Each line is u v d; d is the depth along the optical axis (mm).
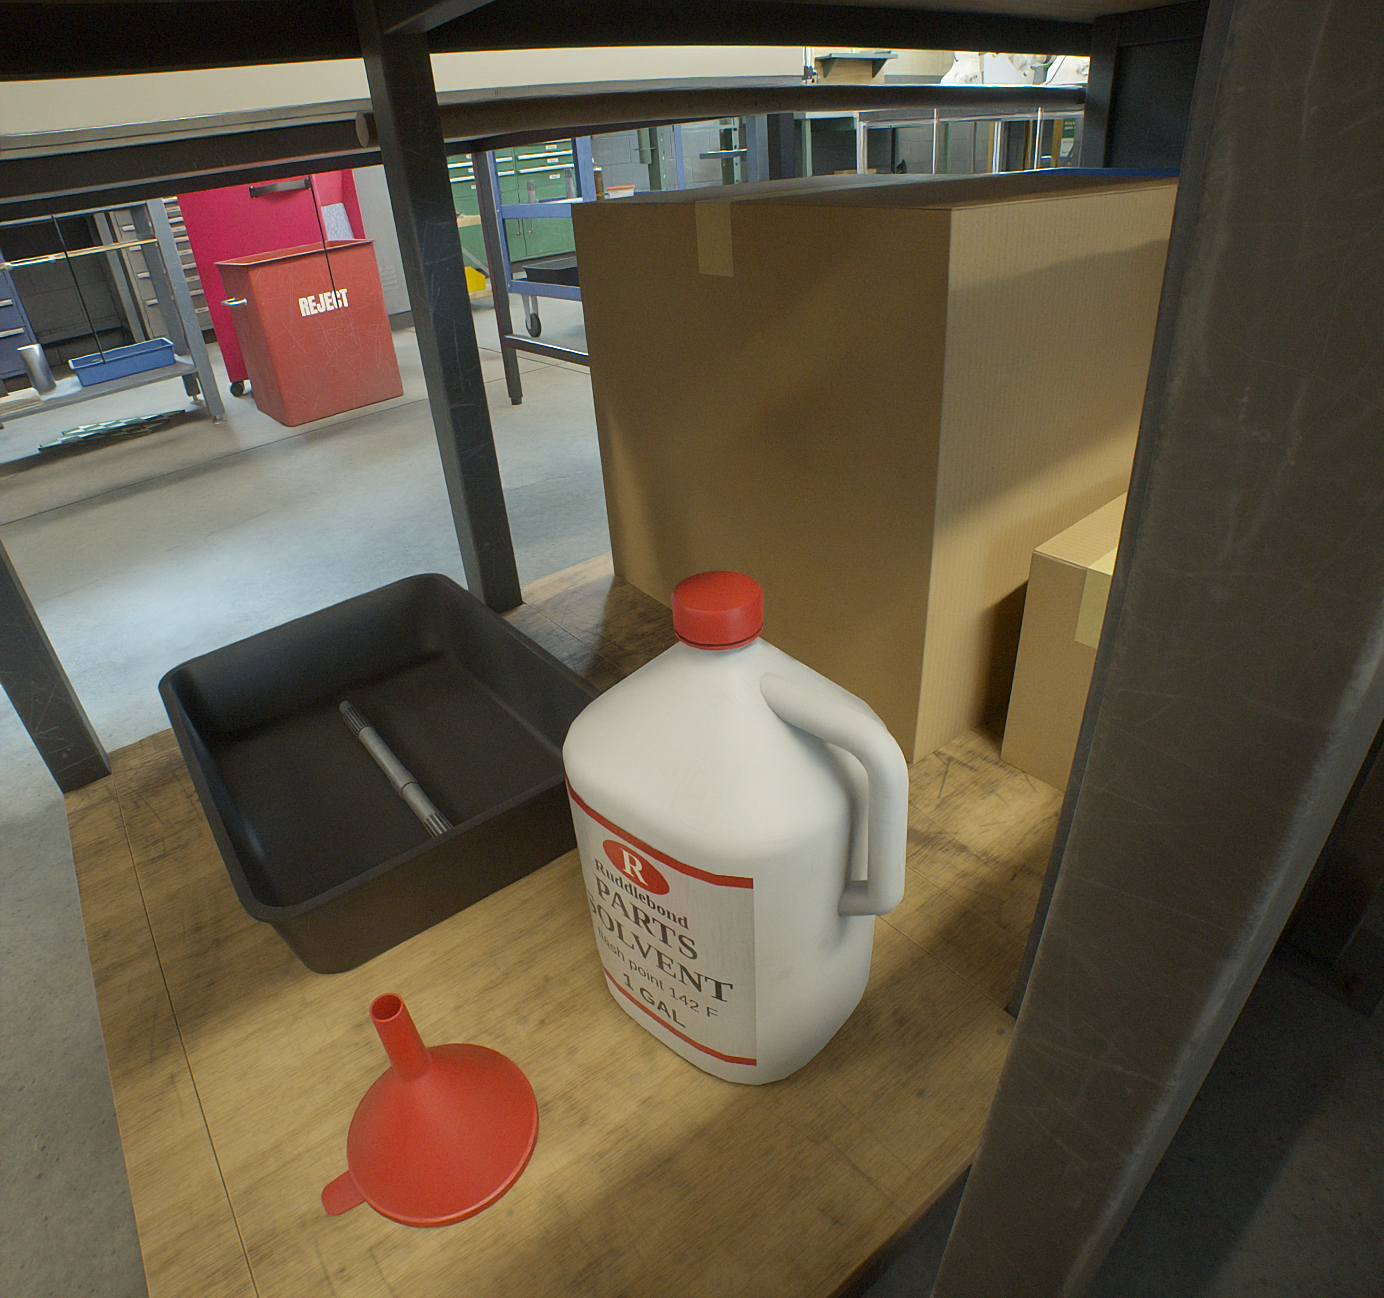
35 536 2074
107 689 1362
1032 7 1212
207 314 4470
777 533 779
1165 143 1352
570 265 3558
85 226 4501
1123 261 623
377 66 733
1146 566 149
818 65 7007
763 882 396
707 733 407
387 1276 413
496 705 859
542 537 1720
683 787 404
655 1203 437
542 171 5436
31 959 868
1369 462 113
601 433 994
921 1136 454
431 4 629
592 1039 531
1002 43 1325
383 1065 524
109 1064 532
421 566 1657
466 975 582
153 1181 462
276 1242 430
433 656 953
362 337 2725
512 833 620
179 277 2616
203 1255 425
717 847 390
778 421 721
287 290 2521
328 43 781
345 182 3393
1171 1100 189
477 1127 446
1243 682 141
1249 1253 539
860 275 585
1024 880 607
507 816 608
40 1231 622
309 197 2873
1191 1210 566
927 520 619
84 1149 679
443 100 1048
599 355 933
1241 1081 642
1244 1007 698
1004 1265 273
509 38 880
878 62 7278
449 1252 422
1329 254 108
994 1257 277
